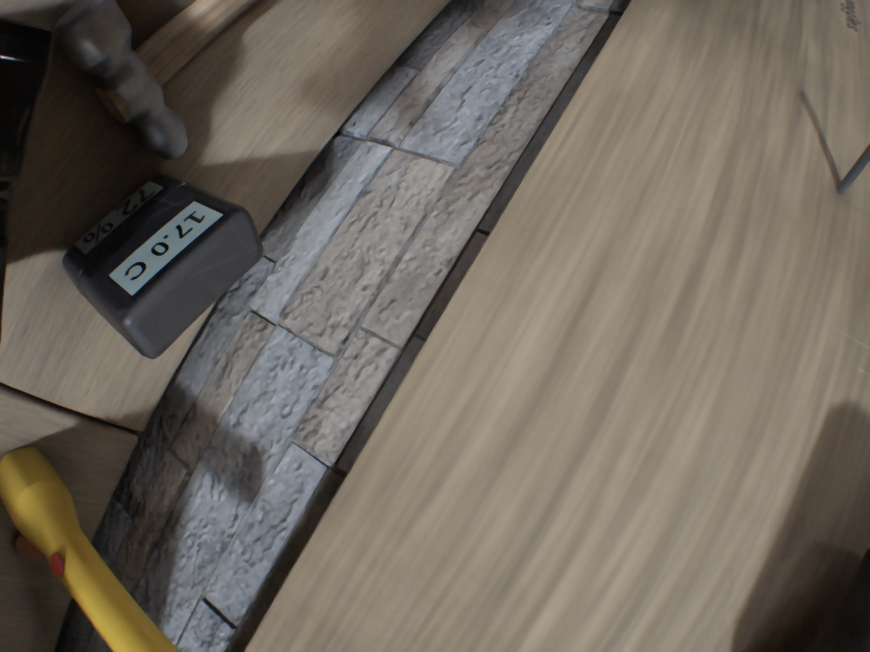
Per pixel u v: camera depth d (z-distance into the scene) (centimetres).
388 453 23.4
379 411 28.4
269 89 27.7
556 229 25.4
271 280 33.3
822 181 22.5
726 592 17.5
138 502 30.3
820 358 19.7
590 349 22.8
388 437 23.7
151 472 30.8
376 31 32.7
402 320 30.1
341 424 28.8
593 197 25.5
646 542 19.2
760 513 18.3
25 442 21.3
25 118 9.7
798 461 18.5
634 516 19.8
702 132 25.4
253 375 31.5
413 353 29.2
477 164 32.9
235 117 26.6
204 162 26.2
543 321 23.9
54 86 16.2
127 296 17.7
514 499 21.3
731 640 16.5
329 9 28.2
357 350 30.3
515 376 23.3
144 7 18.1
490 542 20.9
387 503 22.6
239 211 20.5
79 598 16.5
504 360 23.7
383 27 33.1
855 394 18.6
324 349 30.7
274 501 28.1
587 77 28.6
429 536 21.6
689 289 22.6
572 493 20.8
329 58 30.5
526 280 24.8
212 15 19.7
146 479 30.7
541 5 38.0
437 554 21.2
